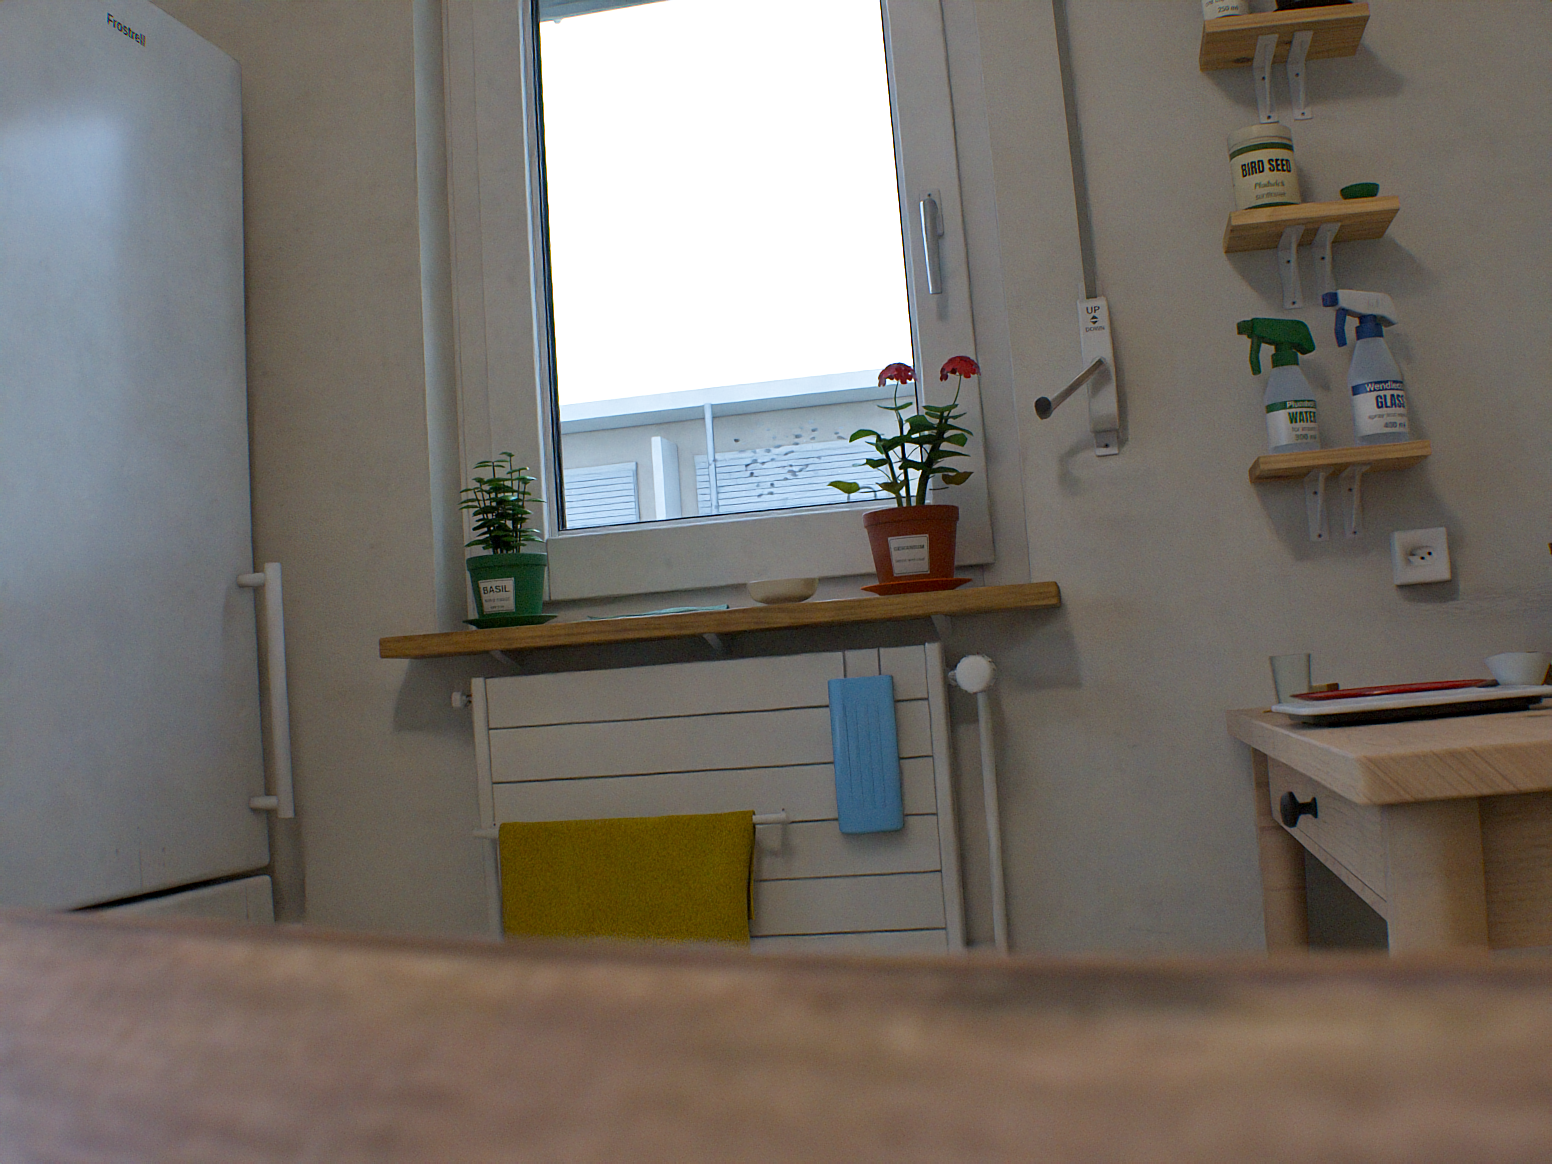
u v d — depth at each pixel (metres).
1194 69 2.014
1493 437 1.905
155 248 1.944
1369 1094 0.115
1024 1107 0.128
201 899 1.918
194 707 1.950
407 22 2.253
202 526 2.008
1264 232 1.897
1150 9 2.031
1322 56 1.971
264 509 2.244
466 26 2.365
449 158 2.343
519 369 2.283
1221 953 1.932
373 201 2.242
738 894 1.925
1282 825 1.730
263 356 2.262
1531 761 0.886
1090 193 2.031
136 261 1.899
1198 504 1.977
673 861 1.951
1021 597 1.896
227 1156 0.160
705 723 2.011
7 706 1.593
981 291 2.174
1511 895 0.920
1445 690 1.388
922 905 1.939
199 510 2.004
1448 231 1.933
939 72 2.186
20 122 1.681
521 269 2.294
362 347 2.229
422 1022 0.170
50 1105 0.181
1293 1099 0.117
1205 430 1.981
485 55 2.332
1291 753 1.241
